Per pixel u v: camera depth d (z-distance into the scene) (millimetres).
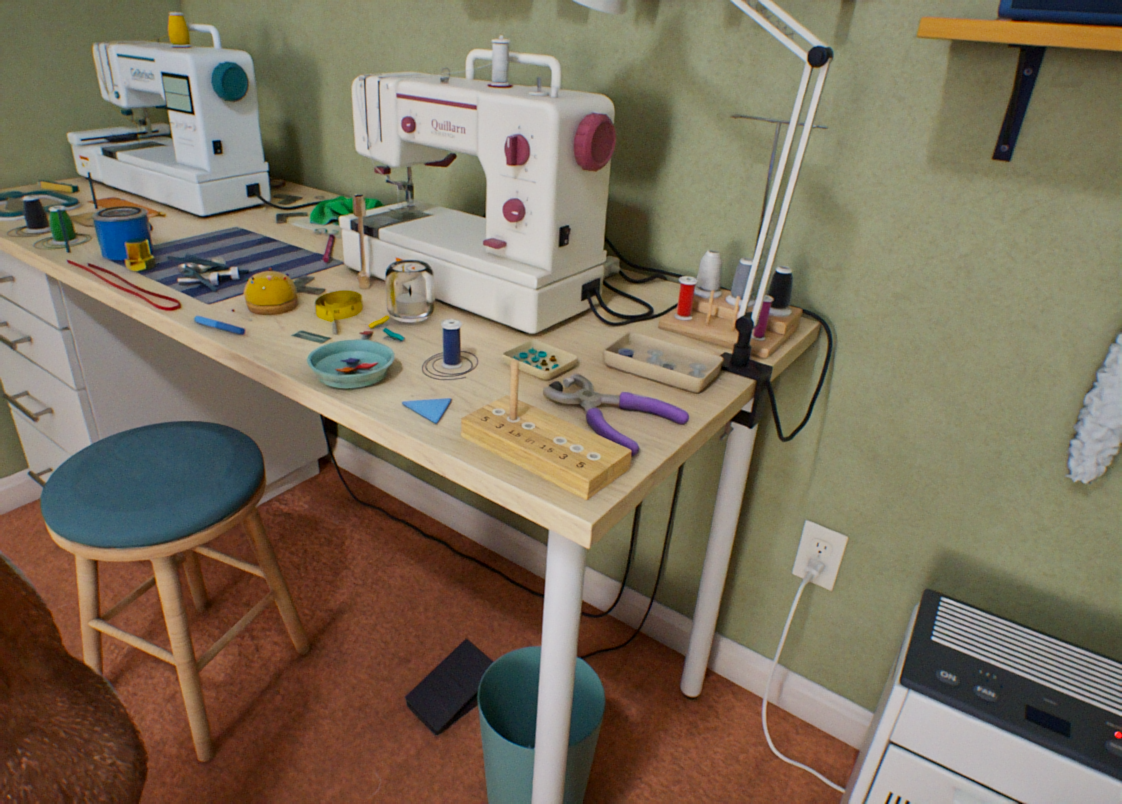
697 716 1364
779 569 1299
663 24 1088
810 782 1253
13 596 666
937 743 863
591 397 817
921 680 860
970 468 1043
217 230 1365
